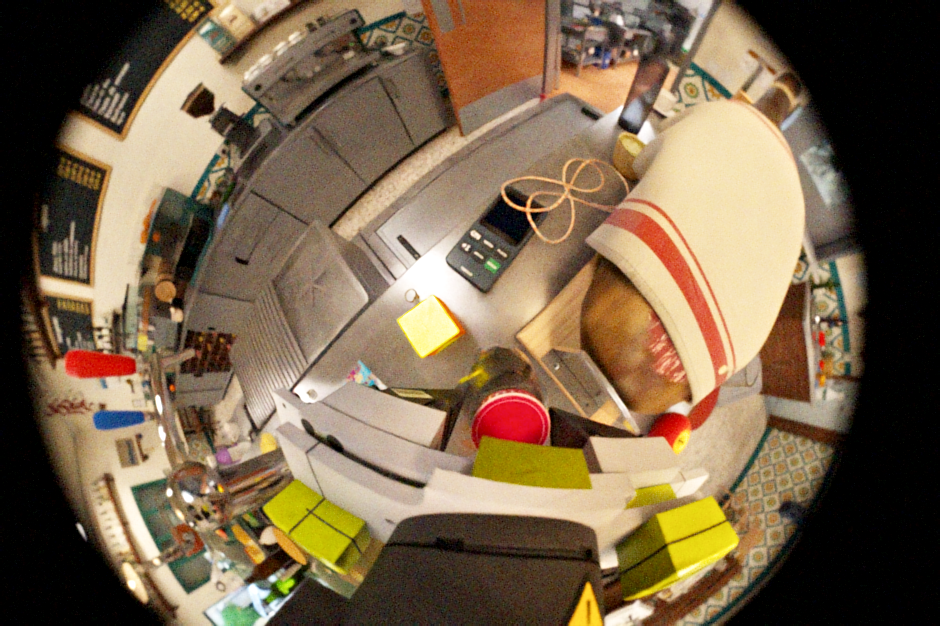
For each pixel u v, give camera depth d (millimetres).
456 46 705
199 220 795
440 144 1593
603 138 283
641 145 216
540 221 280
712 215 74
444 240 324
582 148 292
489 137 541
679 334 106
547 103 516
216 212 946
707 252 84
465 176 544
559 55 947
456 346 302
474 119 1408
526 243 291
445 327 253
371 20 564
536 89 1340
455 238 321
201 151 598
